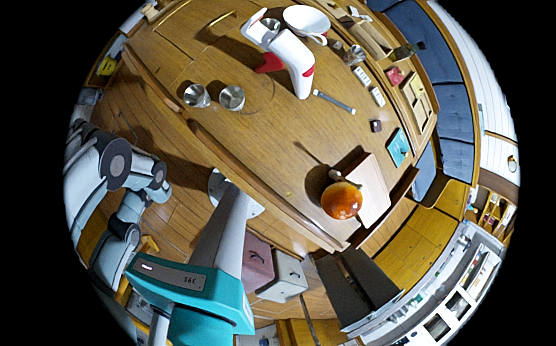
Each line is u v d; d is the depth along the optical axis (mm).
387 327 836
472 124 306
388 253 1500
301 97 253
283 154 290
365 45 234
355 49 216
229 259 329
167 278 143
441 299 530
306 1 172
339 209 276
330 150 309
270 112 261
